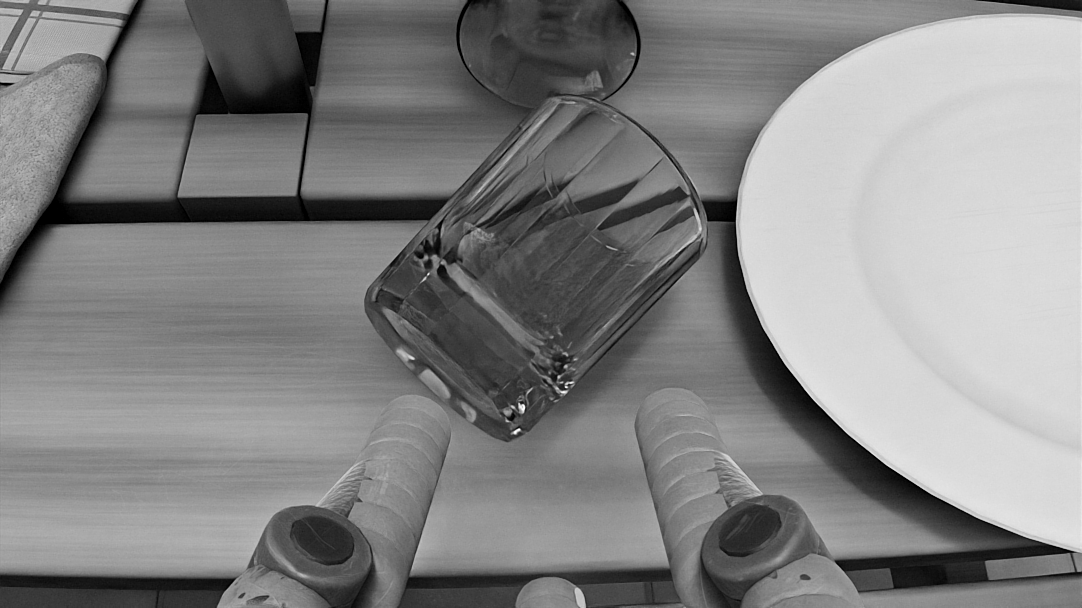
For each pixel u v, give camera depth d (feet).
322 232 0.949
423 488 0.382
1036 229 0.991
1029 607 0.788
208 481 0.801
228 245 0.933
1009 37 1.087
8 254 0.871
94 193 0.958
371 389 0.860
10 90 0.982
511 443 0.842
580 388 0.876
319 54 1.147
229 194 0.967
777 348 0.817
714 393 0.883
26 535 0.761
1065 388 0.884
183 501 0.790
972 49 1.072
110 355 0.858
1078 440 0.833
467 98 1.062
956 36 1.074
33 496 0.780
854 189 0.952
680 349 0.906
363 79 1.068
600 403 0.869
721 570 0.287
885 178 0.988
